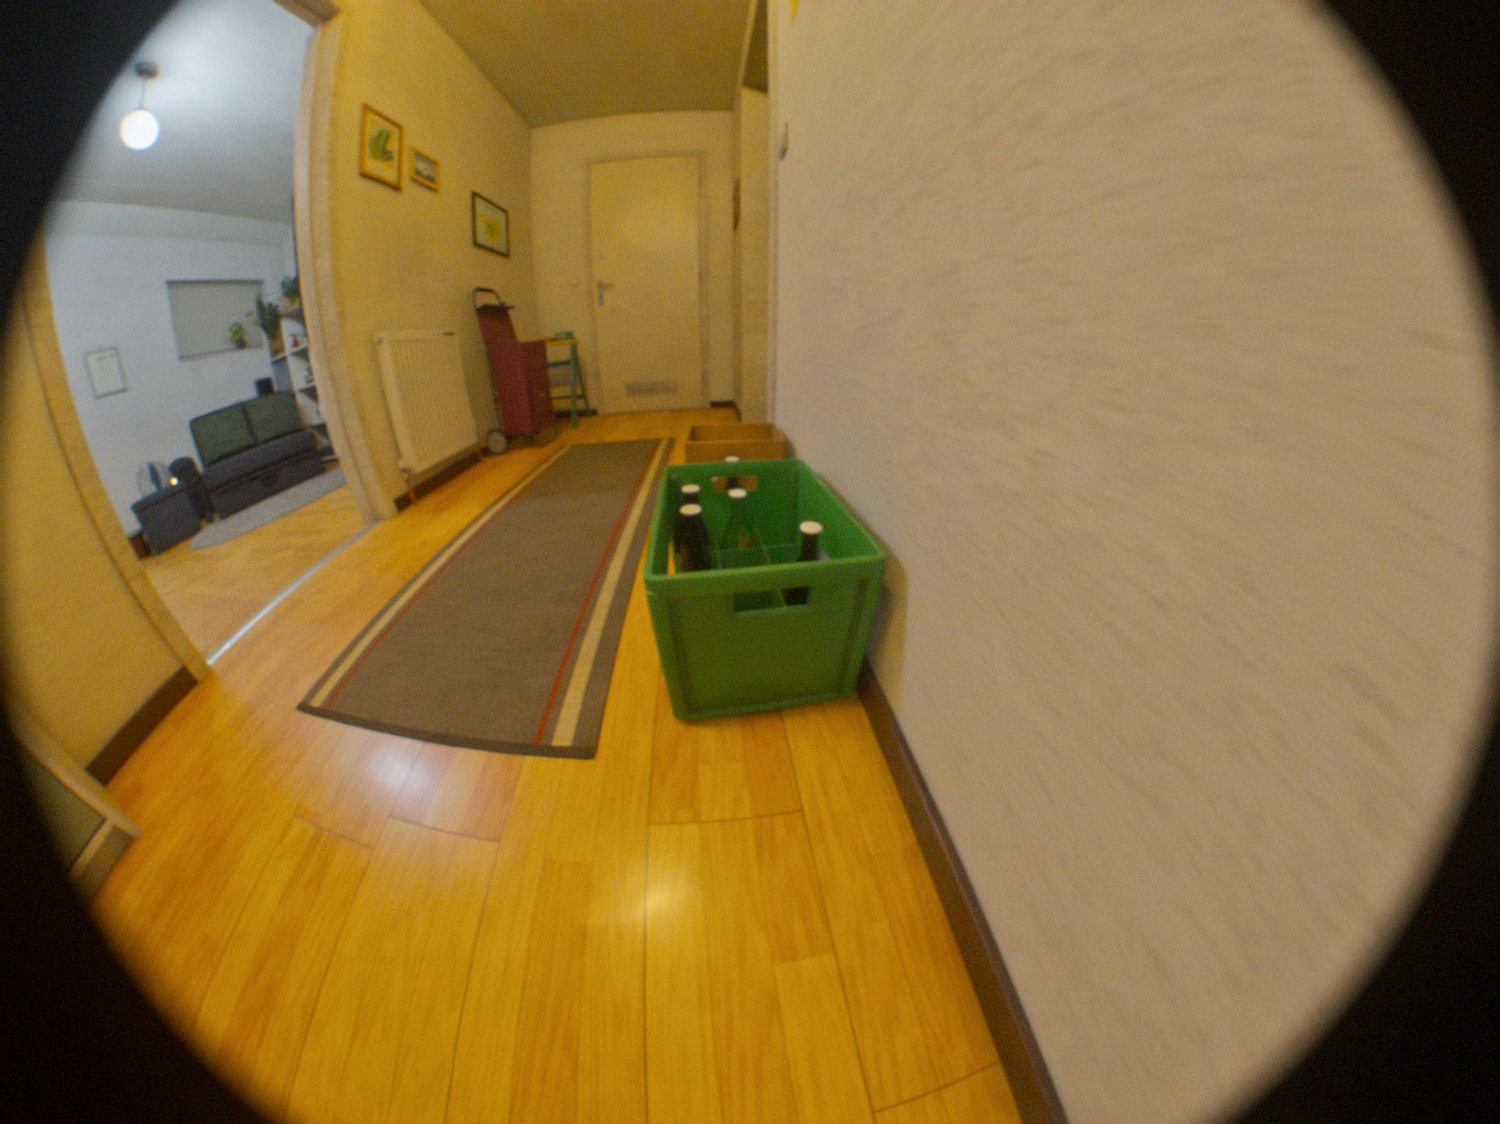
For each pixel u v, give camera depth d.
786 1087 0.102
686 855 0.312
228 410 1.155
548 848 0.296
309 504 1.239
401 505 1.135
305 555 0.797
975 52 0.135
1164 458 0.116
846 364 0.539
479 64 0.881
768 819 0.355
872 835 0.328
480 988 0.141
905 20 0.179
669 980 0.190
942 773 0.307
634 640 0.630
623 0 0.737
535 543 0.927
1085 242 0.132
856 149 0.370
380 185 0.714
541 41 0.874
